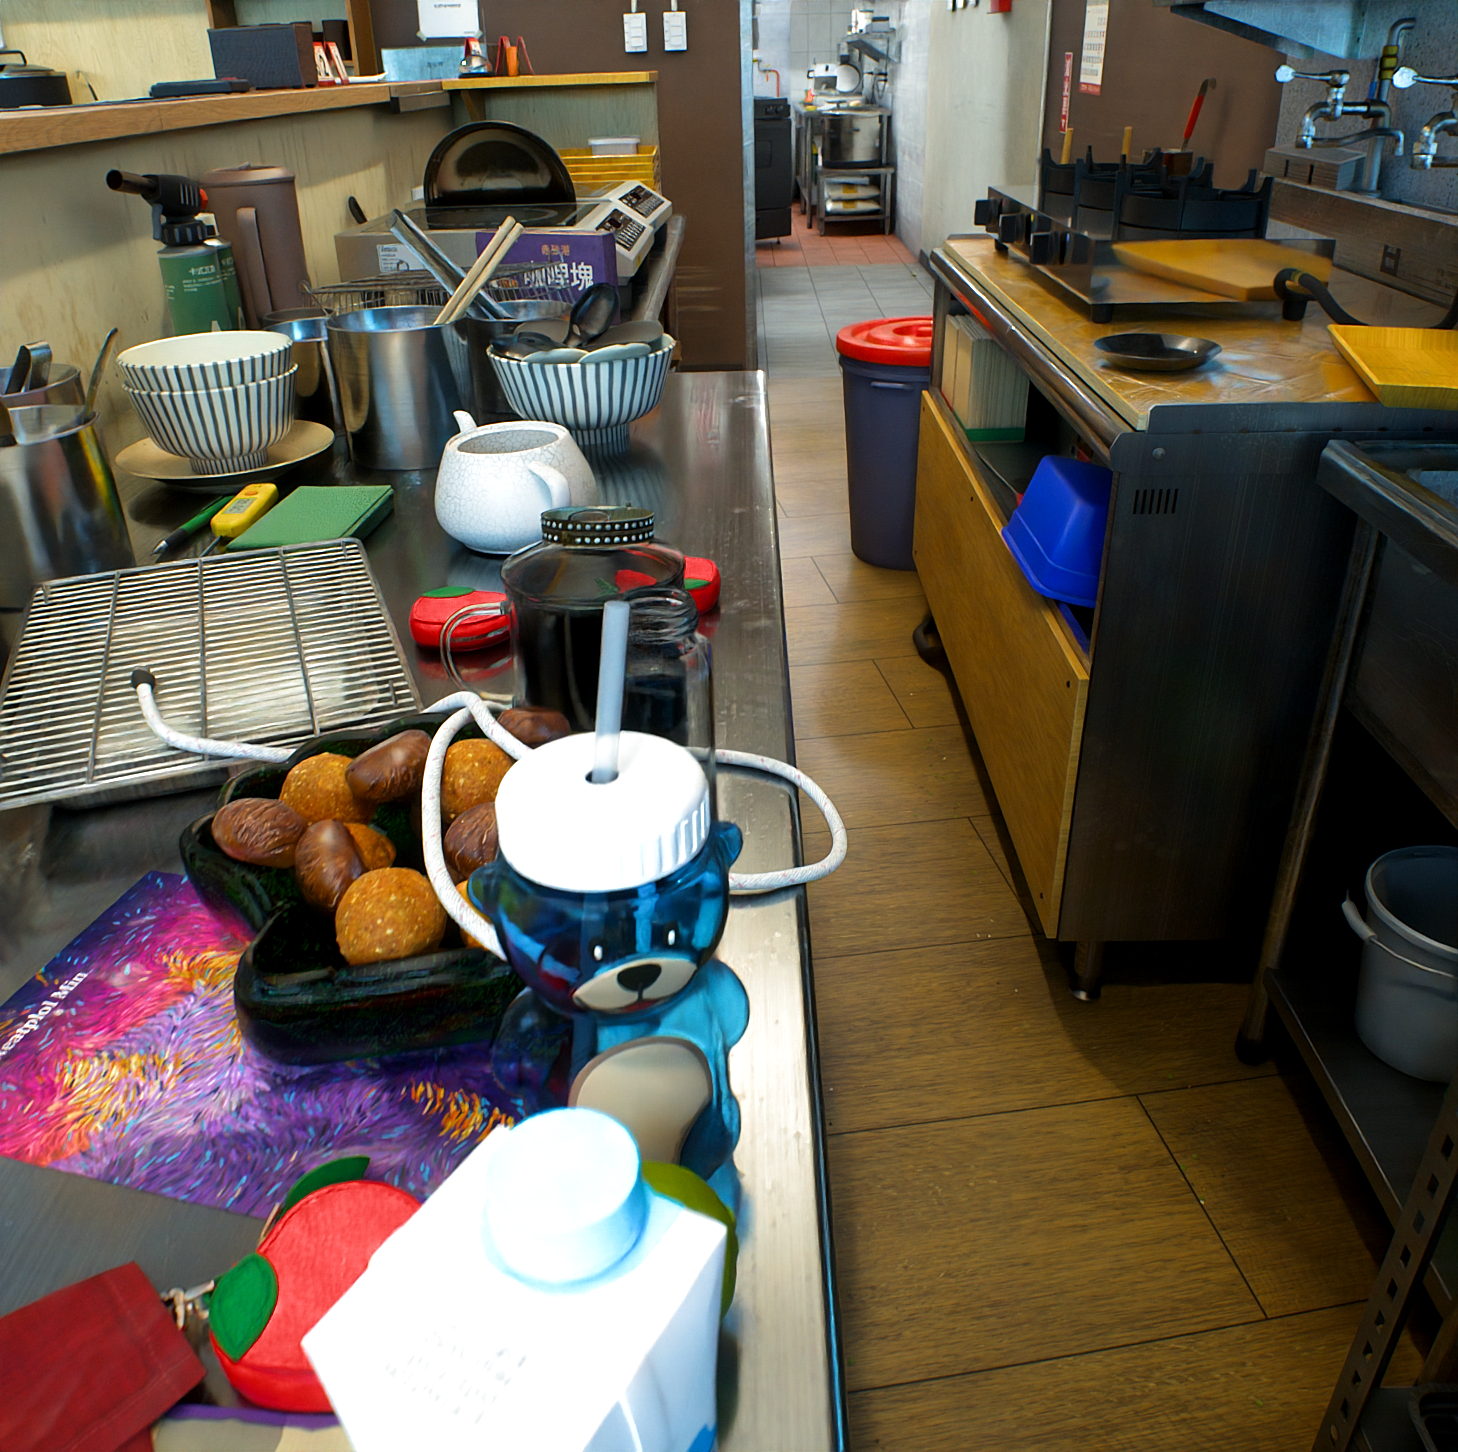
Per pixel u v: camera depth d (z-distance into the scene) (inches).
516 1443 7.90
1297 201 87.50
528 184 88.38
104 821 24.75
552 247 69.37
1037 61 175.07
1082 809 57.87
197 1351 14.30
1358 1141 48.68
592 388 45.86
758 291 268.81
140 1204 16.24
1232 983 66.10
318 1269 14.34
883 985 66.66
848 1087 60.17
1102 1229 52.52
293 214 63.99
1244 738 55.90
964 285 83.01
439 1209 9.55
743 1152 16.77
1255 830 58.27
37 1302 14.51
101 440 35.40
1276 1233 51.93
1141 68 129.12
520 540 36.64
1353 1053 52.53
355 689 28.94
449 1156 16.85
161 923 21.68
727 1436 13.28
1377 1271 49.97
